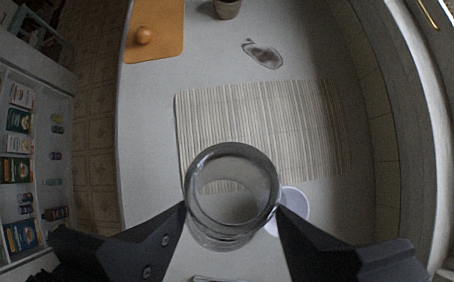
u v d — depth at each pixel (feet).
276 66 1.276
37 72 3.025
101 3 5.050
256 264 1.129
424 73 0.535
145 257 0.227
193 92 1.270
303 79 1.256
